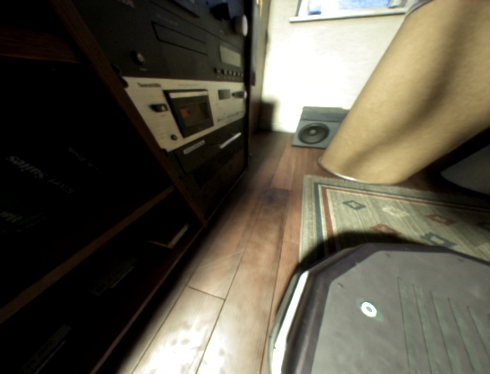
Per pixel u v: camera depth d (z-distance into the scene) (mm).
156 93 205
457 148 1398
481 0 366
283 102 1559
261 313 371
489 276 256
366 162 777
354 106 750
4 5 108
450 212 673
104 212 220
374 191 802
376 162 751
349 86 1309
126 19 150
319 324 203
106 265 360
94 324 281
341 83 1306
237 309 377
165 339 331
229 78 375
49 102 182
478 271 263
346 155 834
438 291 236
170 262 380
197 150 338
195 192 391
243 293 406
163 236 443
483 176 752
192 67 251
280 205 707
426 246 307
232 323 355
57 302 308
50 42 108
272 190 807
